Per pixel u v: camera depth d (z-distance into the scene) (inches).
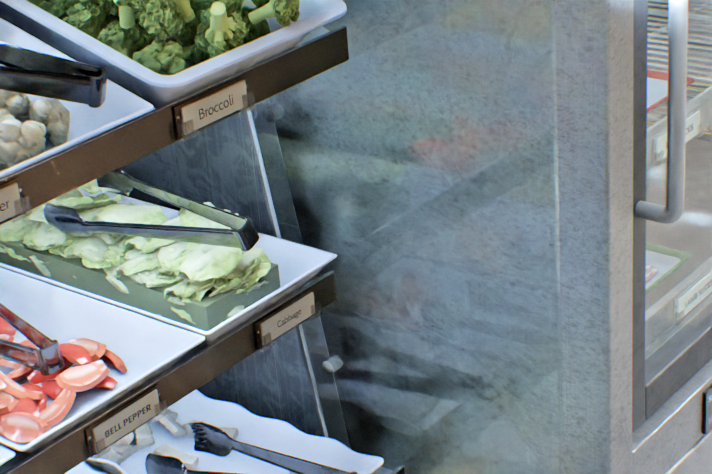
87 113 49.25
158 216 64.01
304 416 67.81
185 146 65.83
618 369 61.74
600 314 60.29
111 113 48.94
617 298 60.30
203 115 51.96
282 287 59.47
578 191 58.65
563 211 59.47
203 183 66.02
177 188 67.24
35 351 55.33
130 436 67.28
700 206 85.42
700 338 68.83
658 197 86.94
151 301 60.73
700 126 73.89
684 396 68.29
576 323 61.22
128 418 54.75
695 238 81.80
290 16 52.78
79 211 65.82
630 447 64.26
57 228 62.77
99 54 49.63
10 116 46.41
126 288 61.38
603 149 57.19
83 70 48.27
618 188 58.36
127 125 49.55
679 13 56.37
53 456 52.50
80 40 50.12
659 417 66.88
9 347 56.44
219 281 59.59
